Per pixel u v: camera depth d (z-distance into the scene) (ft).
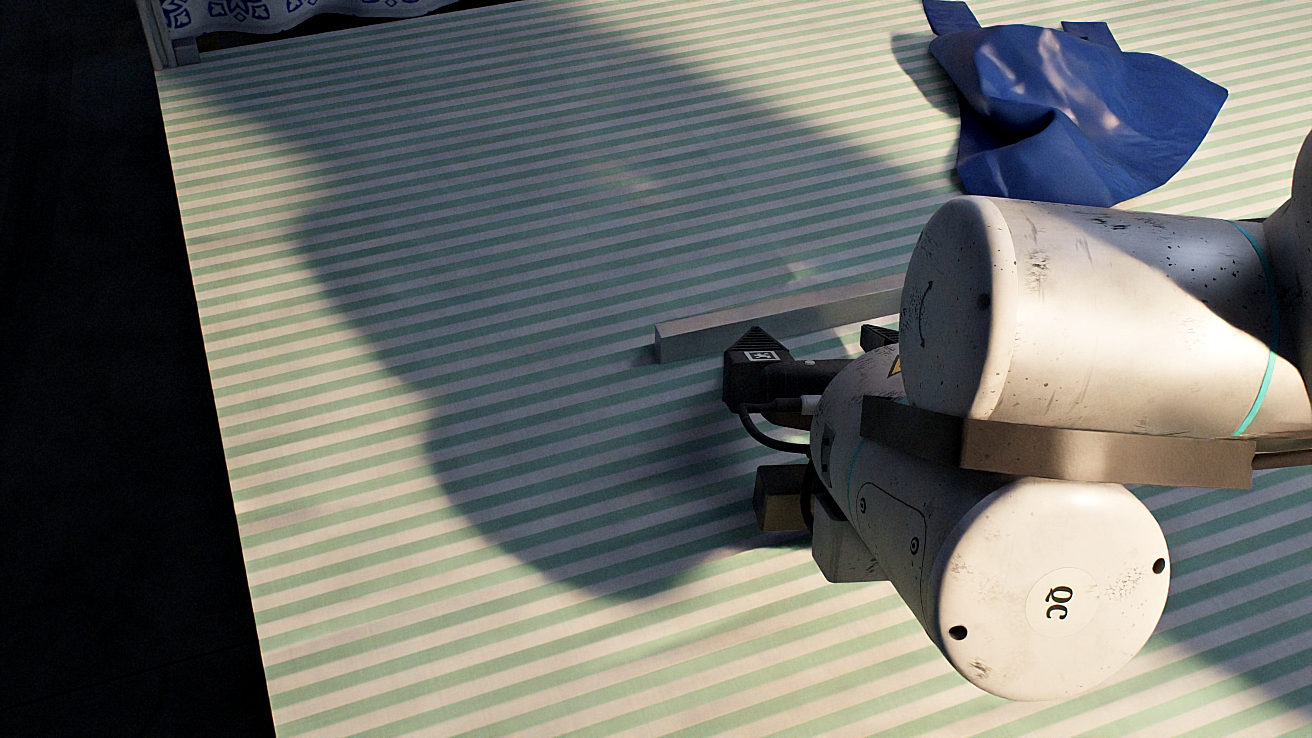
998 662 1.596
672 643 2.247
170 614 5.757
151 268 7.518
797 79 3.629
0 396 6.730
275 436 2.586
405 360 2.756
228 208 3.136
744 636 2.260
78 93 8.877
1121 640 1.613
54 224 7.803
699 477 2.530
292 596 2.303
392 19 9.719
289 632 2.247
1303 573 2.388
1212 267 1.582
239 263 2.983
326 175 3.244
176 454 6.459
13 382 6.807
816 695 2.177
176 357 6.973
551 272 2.982
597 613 2.289
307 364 2.741
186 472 6.373
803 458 2.572
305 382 2.701
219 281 2.934
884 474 1.797
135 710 5.402
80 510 6.183
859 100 3.555
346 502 2.465
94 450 6.467
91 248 7.642
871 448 1.870
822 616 2.295
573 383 2.715
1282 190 3.283
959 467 1.576
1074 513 1.547
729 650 2.239
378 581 2.331
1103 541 1.562
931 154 3.369
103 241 7.693
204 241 3.040
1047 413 1.577
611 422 2.634
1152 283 1.555
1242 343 1.568
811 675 2.205
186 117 3.424
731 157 3.340
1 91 8.875
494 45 3.732
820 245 3.077
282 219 3.108
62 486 6.290
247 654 5.614
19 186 8.078
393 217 3.123
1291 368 1.585
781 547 2.407
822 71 3.664
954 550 1.559
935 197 3.230
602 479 2.521
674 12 3.897
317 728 2.112
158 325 7.158
